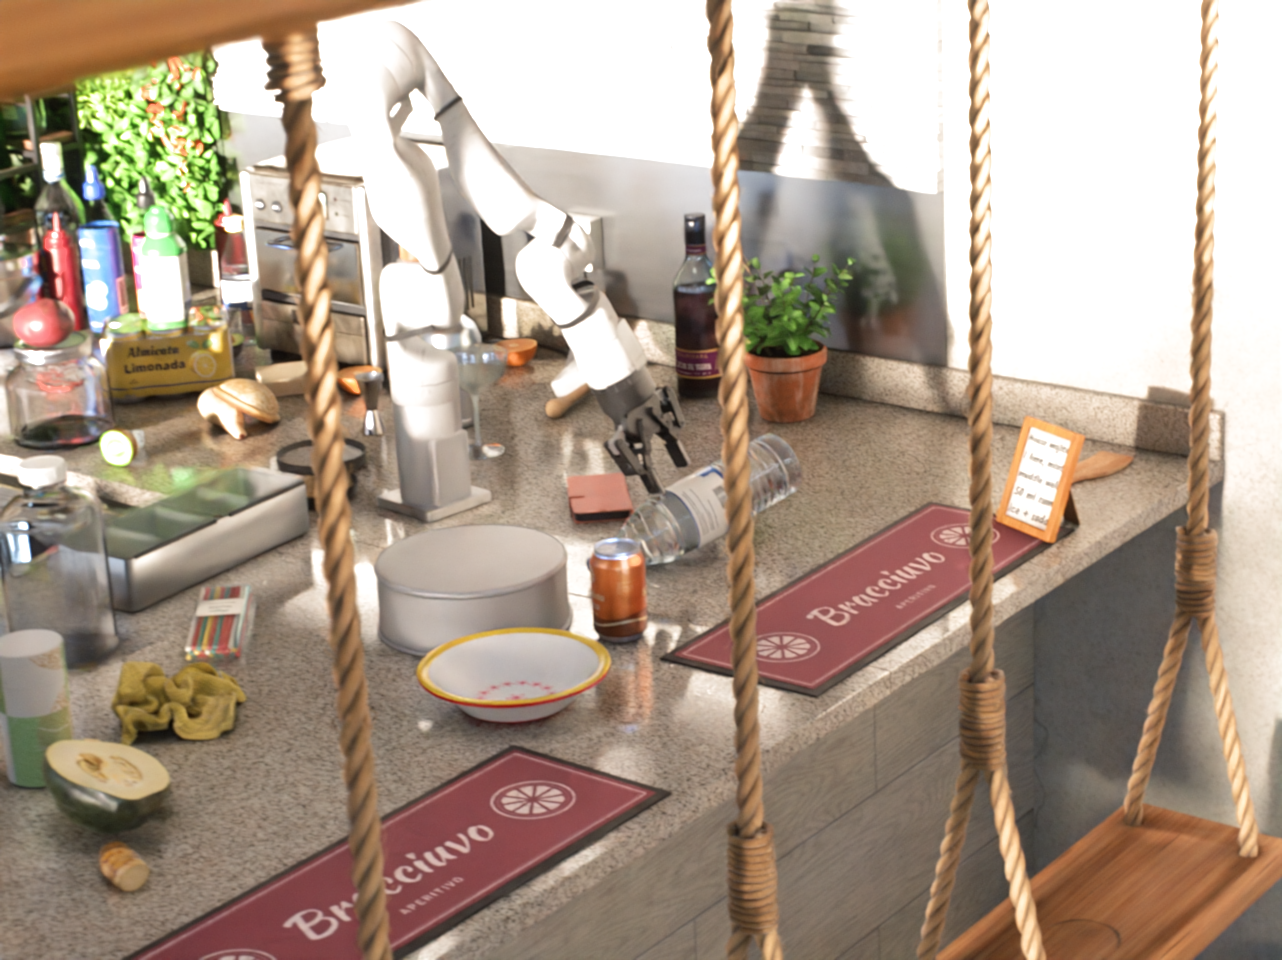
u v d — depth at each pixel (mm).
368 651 3167
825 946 3628
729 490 2347
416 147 3336
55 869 2664
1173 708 3863
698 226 3990
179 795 2814
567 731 2924
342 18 472
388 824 2717
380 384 3948
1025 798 4038
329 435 1902
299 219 1849
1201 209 3012
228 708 2960
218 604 3279
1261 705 3771
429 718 2974
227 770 2868
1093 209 3700
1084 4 3614
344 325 4215
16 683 2802
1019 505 3446
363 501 3681
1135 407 3730
